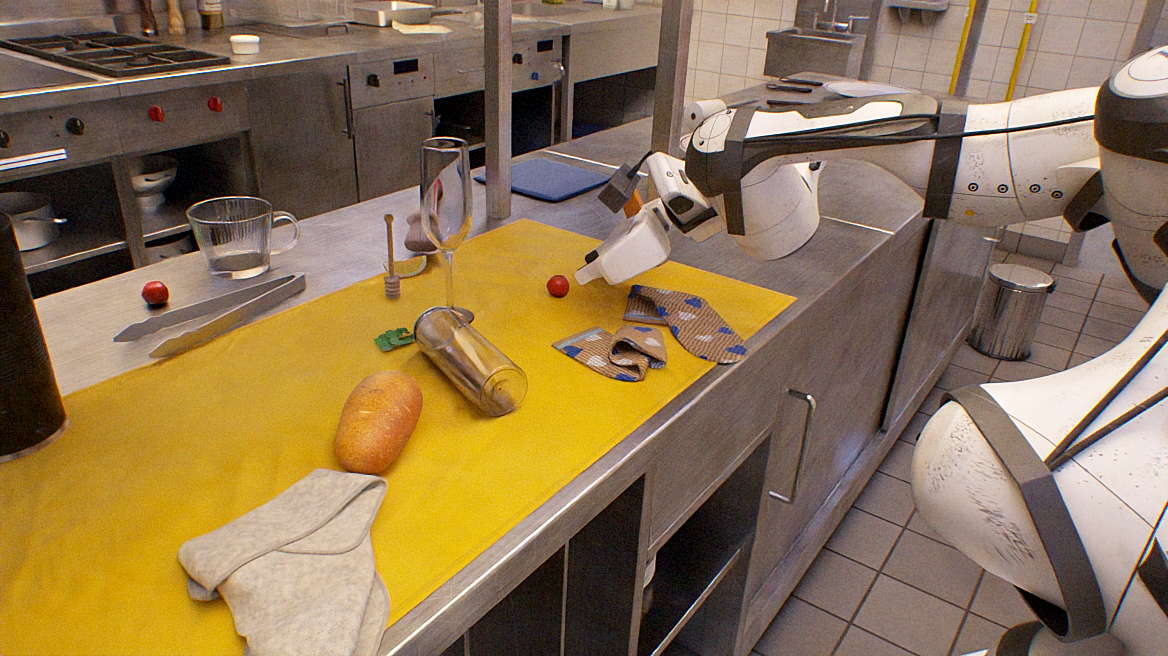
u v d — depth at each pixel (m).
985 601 1.890
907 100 0.760
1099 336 3.170
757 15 4.260
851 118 0.776
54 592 0.597
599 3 4.477
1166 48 0.583
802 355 1.346
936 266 1.962
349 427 0.712
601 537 0.968
